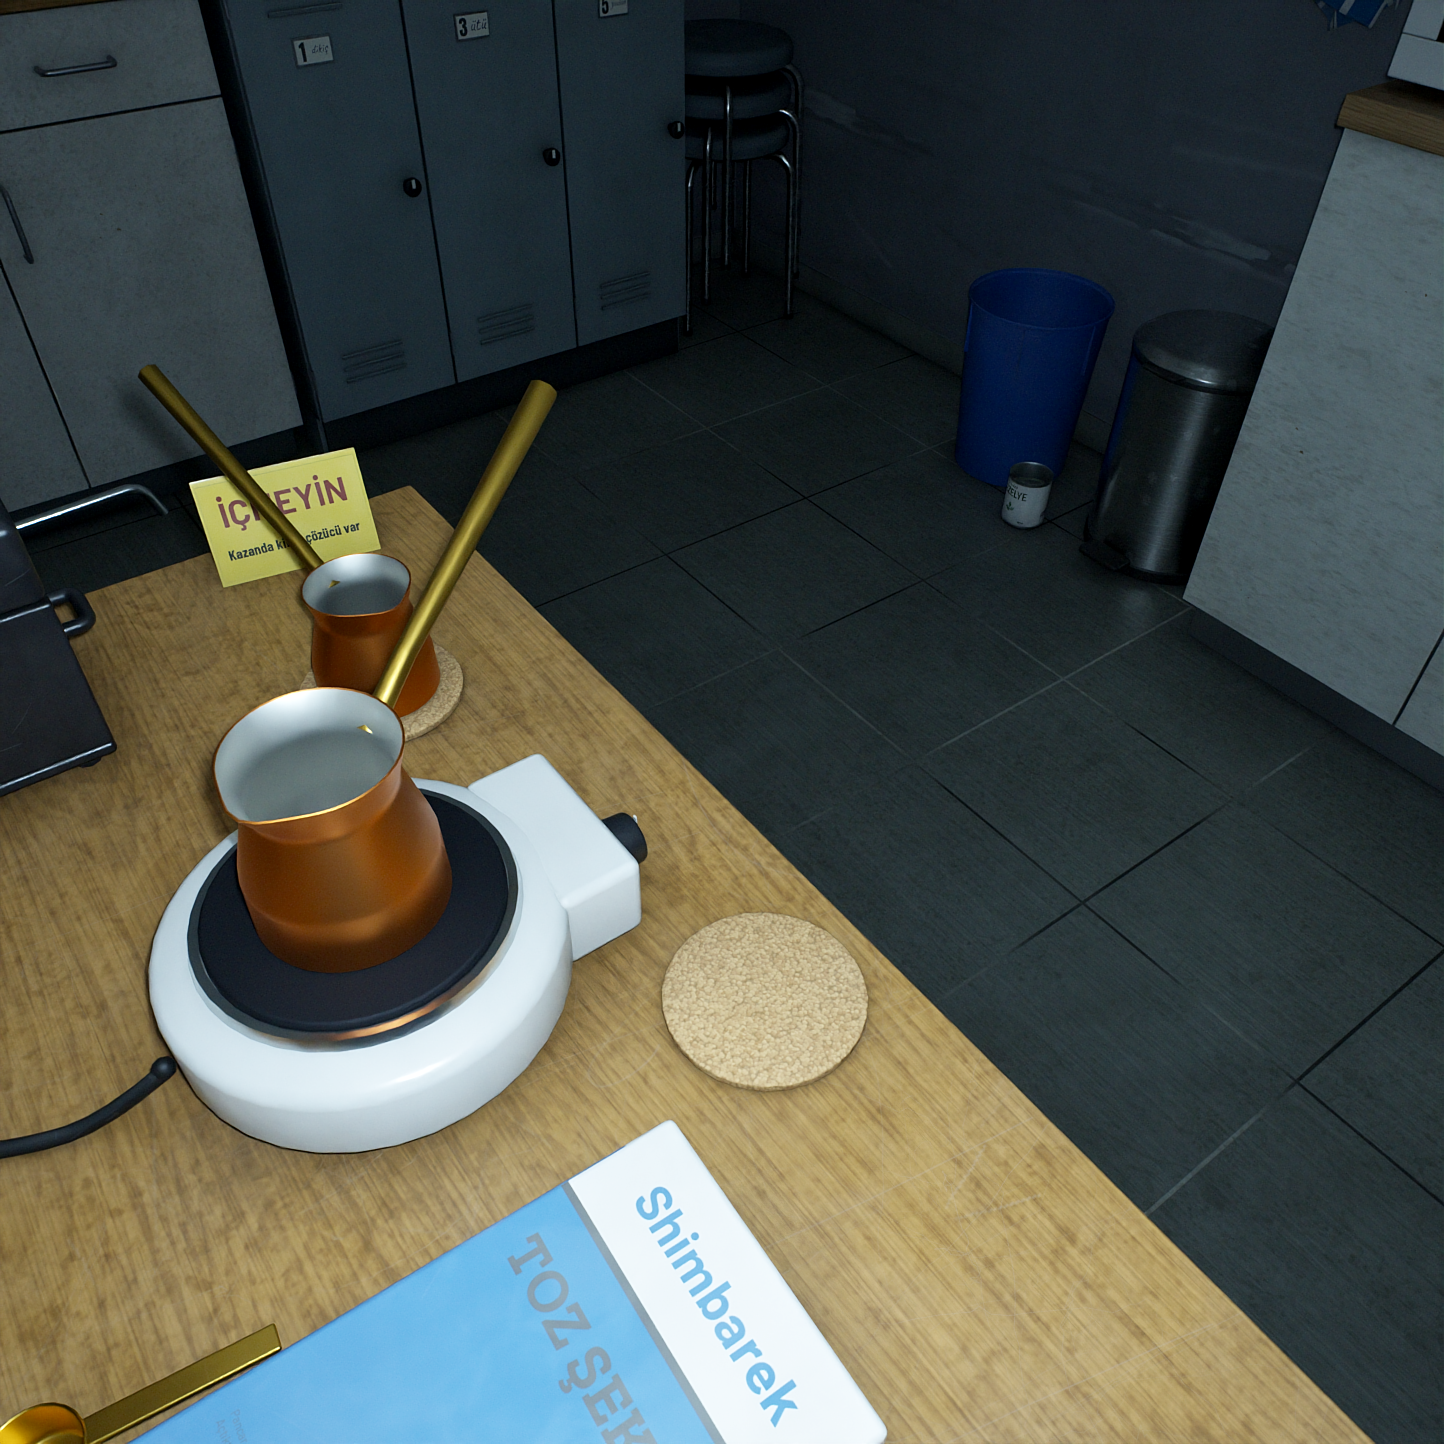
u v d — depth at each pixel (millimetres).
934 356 2897
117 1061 510
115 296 2115
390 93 2164
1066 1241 459
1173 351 2023
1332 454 1725
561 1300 372
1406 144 1465
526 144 2371
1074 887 1720
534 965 485
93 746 626
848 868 1740
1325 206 1594
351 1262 450
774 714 1979
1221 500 1907
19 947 552
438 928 481
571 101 2376
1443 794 1865
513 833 534
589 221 2550
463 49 2197
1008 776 1881
